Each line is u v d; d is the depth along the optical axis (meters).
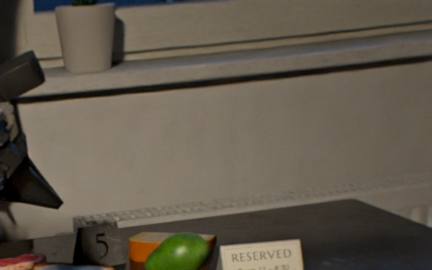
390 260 1.122
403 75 1.691
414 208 1.675
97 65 1.524
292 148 1.681
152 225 1.348
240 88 1.615
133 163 1.607
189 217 1.556
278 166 1.685
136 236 1.228
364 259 1.131
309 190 1.663
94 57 1.516
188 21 1.673
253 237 1.254
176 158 1.626
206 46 1.716
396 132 1.726
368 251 1.162
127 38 1.653
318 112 1.670
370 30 1.794
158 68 1.525
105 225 1.170
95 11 1.483
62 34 1.520
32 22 1.599
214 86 1.600
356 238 1.220
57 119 1.544
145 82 1.523
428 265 1.095
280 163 1.684
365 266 1.105
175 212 1.580
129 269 1.145
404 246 1.174
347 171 1.727
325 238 1.229
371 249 1.169
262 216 1.360
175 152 1.622
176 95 1.587
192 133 1.618
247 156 1.662
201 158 1.639
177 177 1.639
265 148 1.666
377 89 1.686
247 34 1.711
